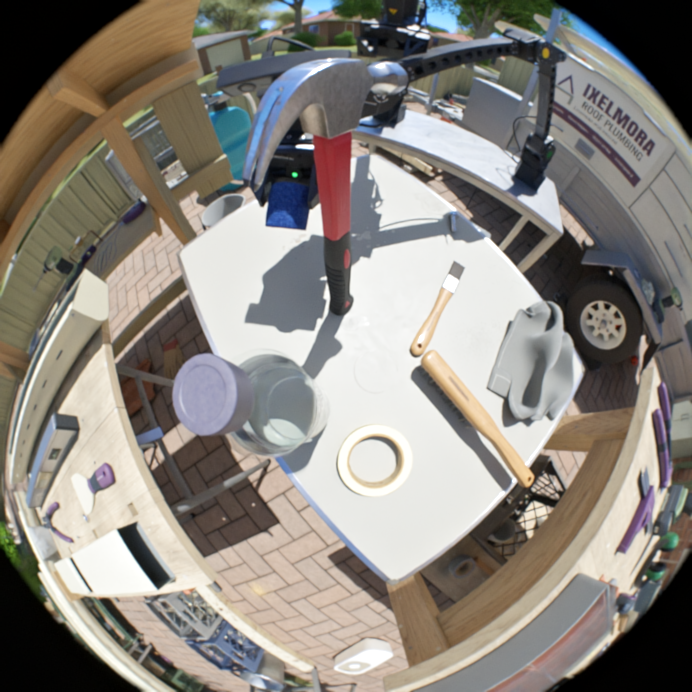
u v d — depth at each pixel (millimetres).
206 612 511
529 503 628
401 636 168
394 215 434
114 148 288
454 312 371
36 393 144
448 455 305
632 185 290
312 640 567
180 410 85
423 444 311
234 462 920
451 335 359
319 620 638
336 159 123
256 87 111
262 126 78
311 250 405
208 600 572
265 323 363
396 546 263
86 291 210
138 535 163
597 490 183
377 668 436
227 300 376
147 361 1006
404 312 370
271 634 567
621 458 146
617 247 596
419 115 606
